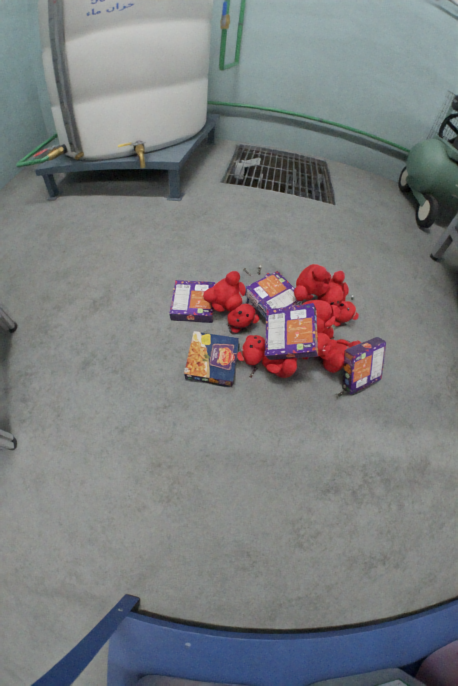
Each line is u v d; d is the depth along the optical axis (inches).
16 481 21.31
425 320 36.64
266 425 27.58
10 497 20.30
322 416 28.50
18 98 36.20
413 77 33.36
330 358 28.00
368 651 12.82
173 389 28.44
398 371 31.96
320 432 27.65
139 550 20.52
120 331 31.01
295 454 26.40
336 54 34.69
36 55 29.87
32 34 22.65
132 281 34.62
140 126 33.20
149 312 32.58
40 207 42.40
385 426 28.43
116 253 36.88
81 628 14.90
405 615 17.51
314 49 34.82
